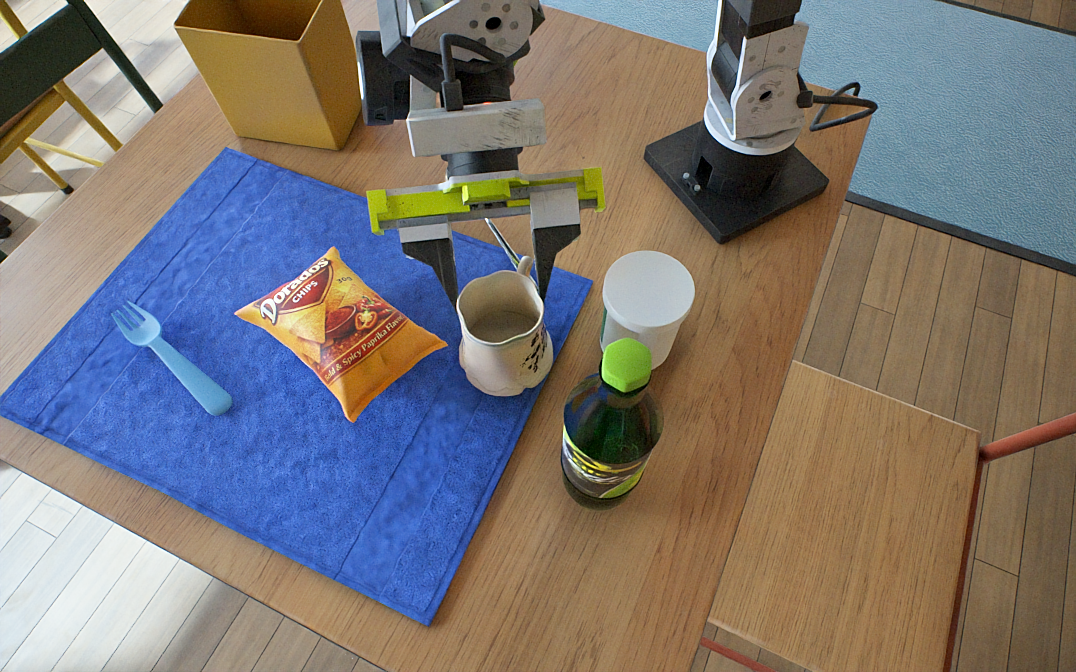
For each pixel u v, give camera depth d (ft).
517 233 2.143
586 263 2.086
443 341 1.843
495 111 1.341
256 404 1.849
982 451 2.809
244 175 2.246
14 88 2.893
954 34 6.267
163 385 1.878
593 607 1.609
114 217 2.181
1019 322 4.814
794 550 2.595
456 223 2.163
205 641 3.836
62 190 5.374
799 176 2.185
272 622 3.883
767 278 2.057
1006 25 6.325
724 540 1.682
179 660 3.790
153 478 1.751
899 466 2.753
